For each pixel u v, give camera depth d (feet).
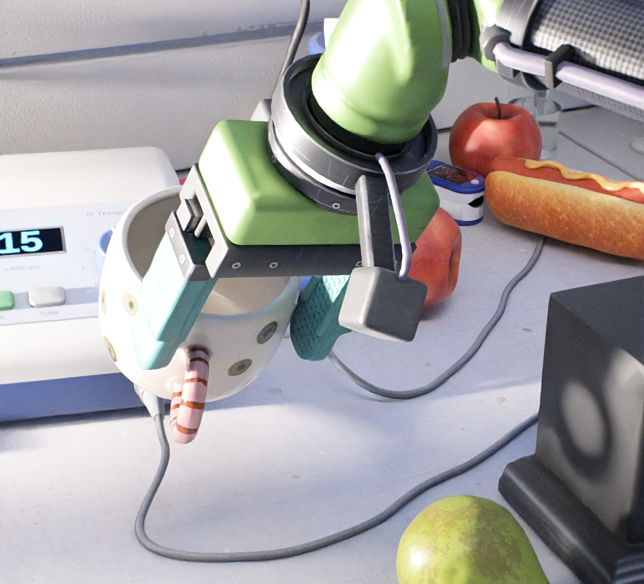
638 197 3.314
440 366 2.948
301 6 3.363
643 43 1.585
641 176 3.837
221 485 2.569
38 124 3.552
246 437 2.704
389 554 2.407
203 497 2.536
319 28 3.801
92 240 2.846
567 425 2.440
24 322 2.685
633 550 2.322
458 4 1.741
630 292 2.426
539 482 2.489
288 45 3.747
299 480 2.586
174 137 3.722
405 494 2.531
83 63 3.535
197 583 2.333
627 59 1.594
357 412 2.788
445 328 3.089
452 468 2.604
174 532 2.448
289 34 3.752
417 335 3.059
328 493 2.554
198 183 2.045
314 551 2.410
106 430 2.717
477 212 3.536
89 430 2.716
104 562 2.376
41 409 2.697
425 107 1.875
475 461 2.629
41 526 2.457
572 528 2.381
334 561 2.388
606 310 2.366
